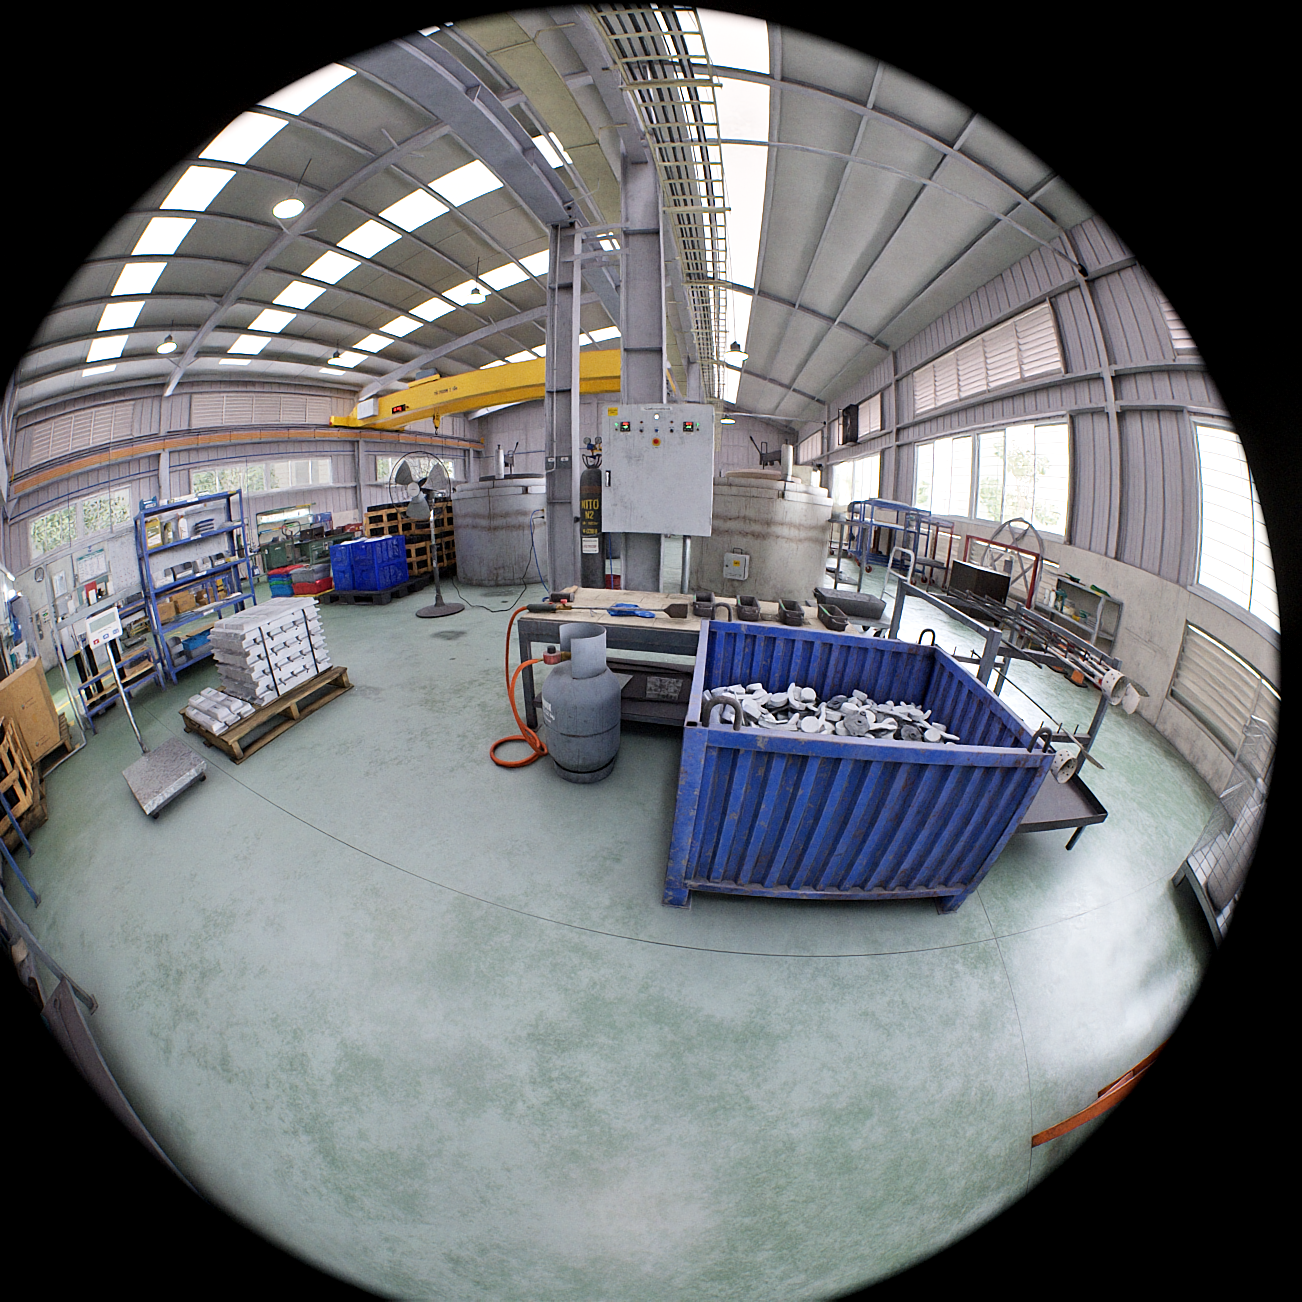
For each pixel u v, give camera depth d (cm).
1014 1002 47.0
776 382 1418.1
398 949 86.0
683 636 159.0
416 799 145.4
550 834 133.3
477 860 120.4
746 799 87.7
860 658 140.5
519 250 595.9
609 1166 38.3
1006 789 67.5
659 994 80.0
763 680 154.3
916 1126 29.7
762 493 363.2
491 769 166.0
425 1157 34.1
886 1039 56.0
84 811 78.1
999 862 96.0
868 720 110.6
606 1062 63.1
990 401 393.7
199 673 253.1
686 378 902.4
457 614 385.0
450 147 211.0
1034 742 61.1
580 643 138.8
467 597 450.0
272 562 908.1
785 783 83.6
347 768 159.1
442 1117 45.1
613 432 283.3
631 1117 49.9
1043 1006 39.3
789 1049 61.3
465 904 103.9
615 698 149.3
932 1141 23.3
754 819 88.4
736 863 96.3
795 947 88.5
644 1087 56.9
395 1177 26.4
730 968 85.4
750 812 88.9
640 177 191.9
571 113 93.2
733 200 387.1
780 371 1285.5
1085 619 249.2
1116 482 163.7
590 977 84.9
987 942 69.9
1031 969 53.0
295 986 65.5
